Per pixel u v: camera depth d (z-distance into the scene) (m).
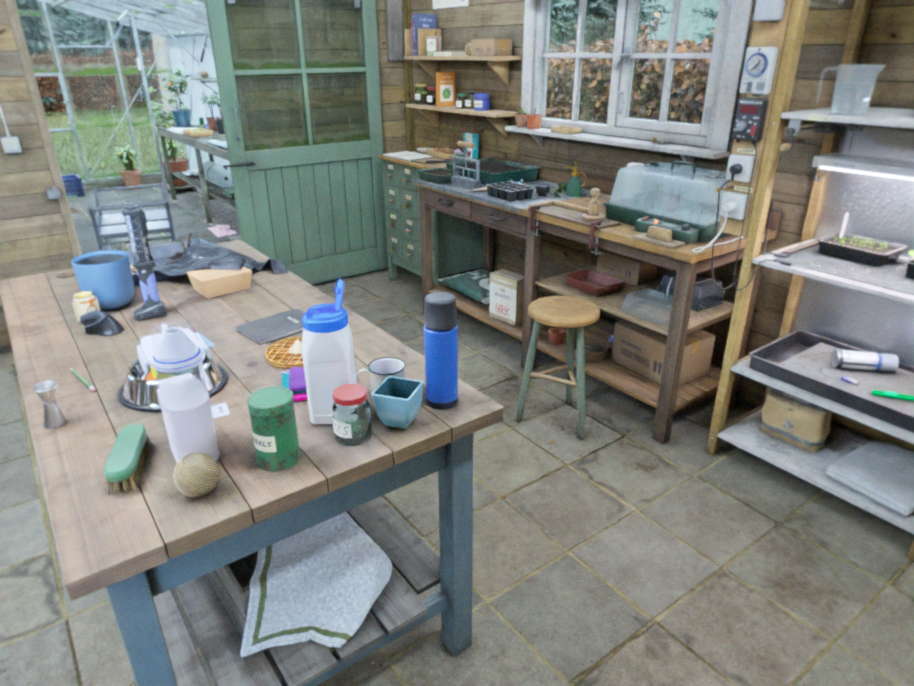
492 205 3.201
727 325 2.966
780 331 2.705
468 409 1.456
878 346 2.442
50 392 1.368
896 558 2.110
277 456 1.233
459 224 4.113
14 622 1.896
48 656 1.787
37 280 2.302
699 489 2.446
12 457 2.667
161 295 2.151
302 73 4.028
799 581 2.021
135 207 1.834
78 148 7.614
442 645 1.813
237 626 1.567
